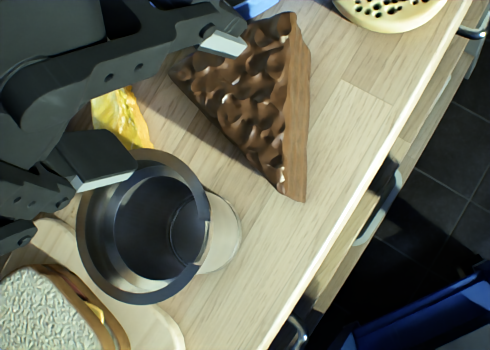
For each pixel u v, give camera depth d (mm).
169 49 115
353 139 315
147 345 323
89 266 258
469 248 1072
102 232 278
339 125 320
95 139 184
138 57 106
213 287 329
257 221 327
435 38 308
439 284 1081
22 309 322
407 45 313
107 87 107
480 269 894
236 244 320
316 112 326
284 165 257
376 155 309
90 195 264
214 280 330
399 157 701
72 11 86
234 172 337
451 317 864
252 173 333
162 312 330
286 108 265
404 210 1133
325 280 707
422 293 1090
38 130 94
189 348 328
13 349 319
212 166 343
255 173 333
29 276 324
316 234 313
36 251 364
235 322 321
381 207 960
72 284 331
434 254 1096
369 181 326
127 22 114
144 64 111
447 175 1113
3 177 100
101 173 171
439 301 877
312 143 323
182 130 355
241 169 336
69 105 95
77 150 170
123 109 358
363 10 309
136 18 111
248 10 329
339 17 331
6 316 325
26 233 154
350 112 319
